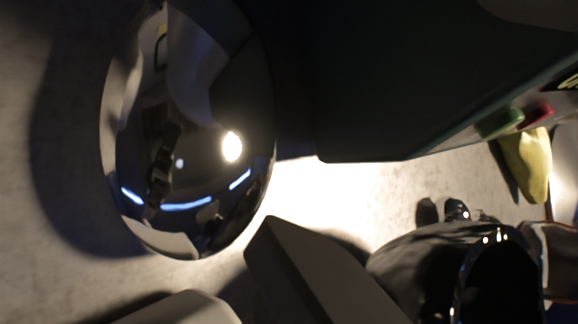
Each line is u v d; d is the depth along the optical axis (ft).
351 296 0.173
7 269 0.380
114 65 0.402
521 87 0.385
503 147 1.186
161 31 0.425
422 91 0.450
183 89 0.419
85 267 0.426
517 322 0.683
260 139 0.484
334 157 0.562
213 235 0.437
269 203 0.604
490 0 0.207
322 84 0.568
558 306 8.866
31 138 0.404
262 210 0.593
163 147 0.399
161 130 0.400
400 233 0.830
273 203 0.609
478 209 0.988
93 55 0.453
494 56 0.390
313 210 0.665
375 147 0.505
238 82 0.466
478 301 0.720
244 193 0.462
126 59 0.404
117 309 0.443
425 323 0.454
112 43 0.469
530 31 0.364
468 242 0.512
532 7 0.189
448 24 0.422
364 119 0.515
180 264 0.498
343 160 0.552
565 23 0.184
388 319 0.175
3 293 0.376
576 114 1.245
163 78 0.411
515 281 0.669
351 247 0.721
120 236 0.453
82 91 0.442
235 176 0.449
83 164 0.435
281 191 0.622
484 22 0.395
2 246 0.379
